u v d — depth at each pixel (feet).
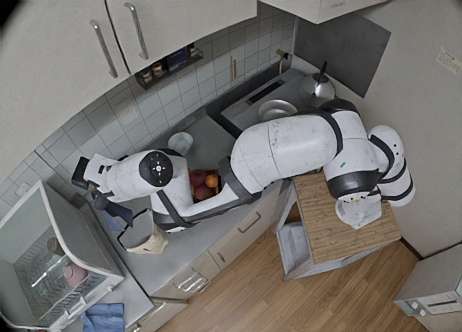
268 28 3.821
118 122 3.003
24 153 1.157
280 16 3.780
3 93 0.822
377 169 1.492
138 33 1.211
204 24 1.630
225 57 3.655
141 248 2.824
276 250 5.673
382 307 4.835
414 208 4.690
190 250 3.108
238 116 4.176
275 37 4.131
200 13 1.527
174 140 3.877
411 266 5.290
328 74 4.497
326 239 3.090
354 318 4.770
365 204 2.715
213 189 3.400
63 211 2.294
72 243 1.986
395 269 5.295
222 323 4.822
